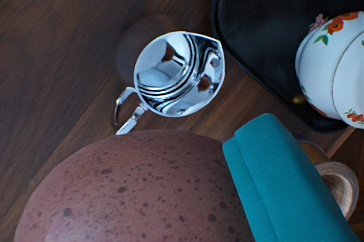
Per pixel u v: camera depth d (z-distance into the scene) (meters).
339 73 0.306
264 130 0.067
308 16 0.367
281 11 0.357
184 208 0.067
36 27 0.301
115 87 0.337
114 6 0.313
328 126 0.414
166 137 0.082
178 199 0.068
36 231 0.070
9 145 0.327
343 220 0.054
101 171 0.072
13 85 0.311
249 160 0.064
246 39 0.356
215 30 0.330
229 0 0.338
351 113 0.319
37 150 0.336
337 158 1.480
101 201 0.068
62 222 0.068
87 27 0.312
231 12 0.342
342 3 0.374
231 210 0.070
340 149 1.468
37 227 0.070
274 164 0.060
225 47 0.342
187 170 0.073
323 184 0.063
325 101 0.332
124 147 0.077
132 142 0.079
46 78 0.317
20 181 0.341
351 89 0.307
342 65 0.304
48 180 0.078
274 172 0.059
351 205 0.335
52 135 0.335
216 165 0.076
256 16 0.351
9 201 0.344
